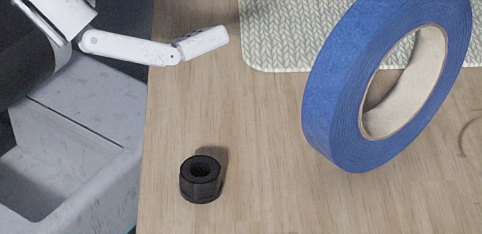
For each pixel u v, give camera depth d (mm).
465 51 514
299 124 550
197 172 510
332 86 439
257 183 508
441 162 521
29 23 1136
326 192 502
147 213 490
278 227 481
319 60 444
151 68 598
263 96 573
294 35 623
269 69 592
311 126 463
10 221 1170
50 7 433
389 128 507
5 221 1170
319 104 448
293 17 641
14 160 1494
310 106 455
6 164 1486
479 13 644
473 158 524
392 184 507
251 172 516
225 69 597
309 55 603
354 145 478
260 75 591
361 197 499
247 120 553
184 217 487
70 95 1386
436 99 522
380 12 433
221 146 534
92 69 1441
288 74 592
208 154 528
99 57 2092
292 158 525
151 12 2247
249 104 566
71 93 1390
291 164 521
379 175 513
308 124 465
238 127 548
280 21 637
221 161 523
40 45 1153
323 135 458
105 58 2088
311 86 450
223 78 589
